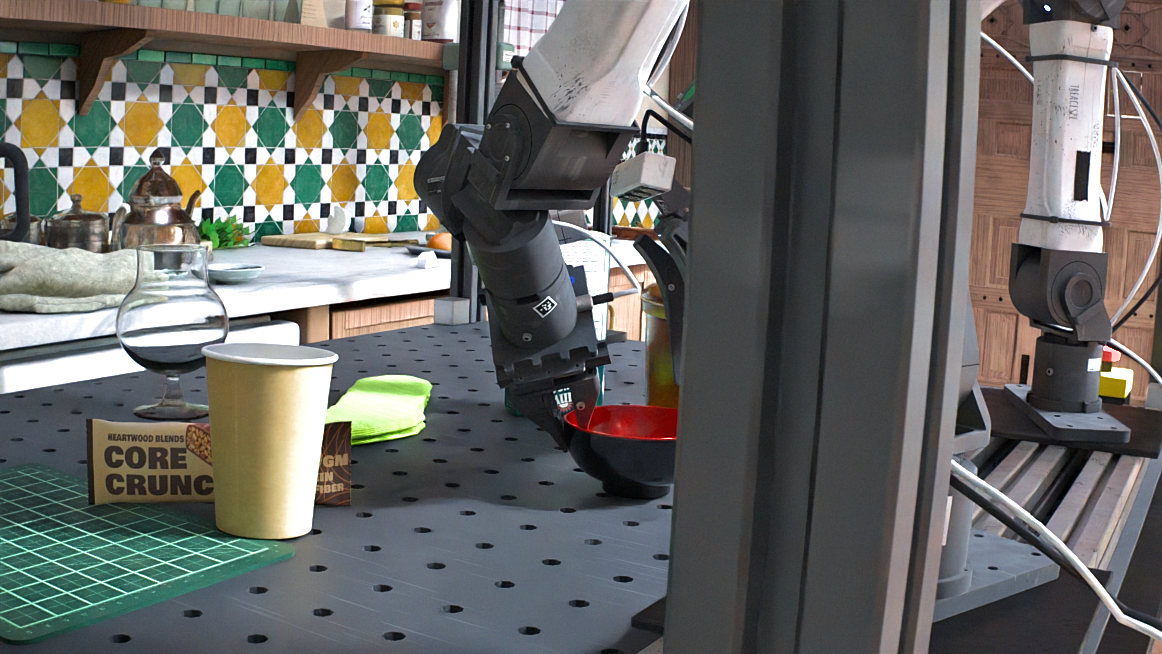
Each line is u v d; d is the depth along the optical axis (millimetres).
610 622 663
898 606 201
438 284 2040
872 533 192
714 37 197
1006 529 725
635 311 2795
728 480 204
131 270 1492
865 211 187
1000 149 5191
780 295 203
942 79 189
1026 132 5123
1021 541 789
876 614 193
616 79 717
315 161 2625
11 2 1648
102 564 689
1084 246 977
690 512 209
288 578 703
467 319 1773
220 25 2037
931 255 192
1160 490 975
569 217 909
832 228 191
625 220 3936
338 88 2661
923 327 192
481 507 871
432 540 791
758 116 195
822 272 201
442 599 686
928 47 180
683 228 882
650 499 910
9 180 1934
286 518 765
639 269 2776
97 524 762
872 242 187
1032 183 1004
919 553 214
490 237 783
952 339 211
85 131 2067
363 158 2766
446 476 949
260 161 2476
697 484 207
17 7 1659
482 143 764
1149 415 1050
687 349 206
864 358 190
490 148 761
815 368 204
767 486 208
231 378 743
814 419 205
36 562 680
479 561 755
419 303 2073
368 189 2795
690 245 204
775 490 210
